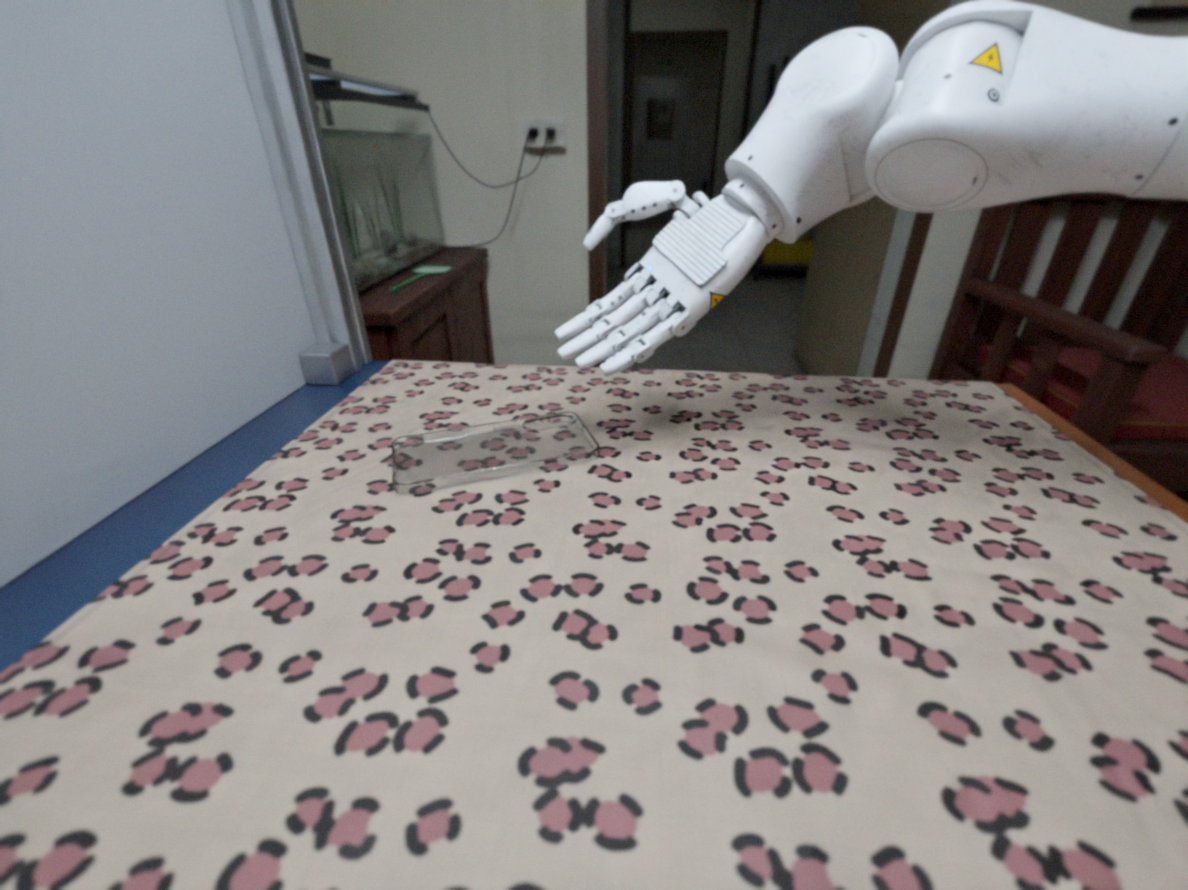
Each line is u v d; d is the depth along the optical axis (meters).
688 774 0.225
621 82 4.167
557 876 0.193
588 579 0.326
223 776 0.224
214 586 0.320
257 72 0.483
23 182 0.320
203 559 0.341
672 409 0.535
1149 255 1.561
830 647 0.282
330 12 1.399
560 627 0.293
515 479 0.423
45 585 0.322
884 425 0.506
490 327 1.709
